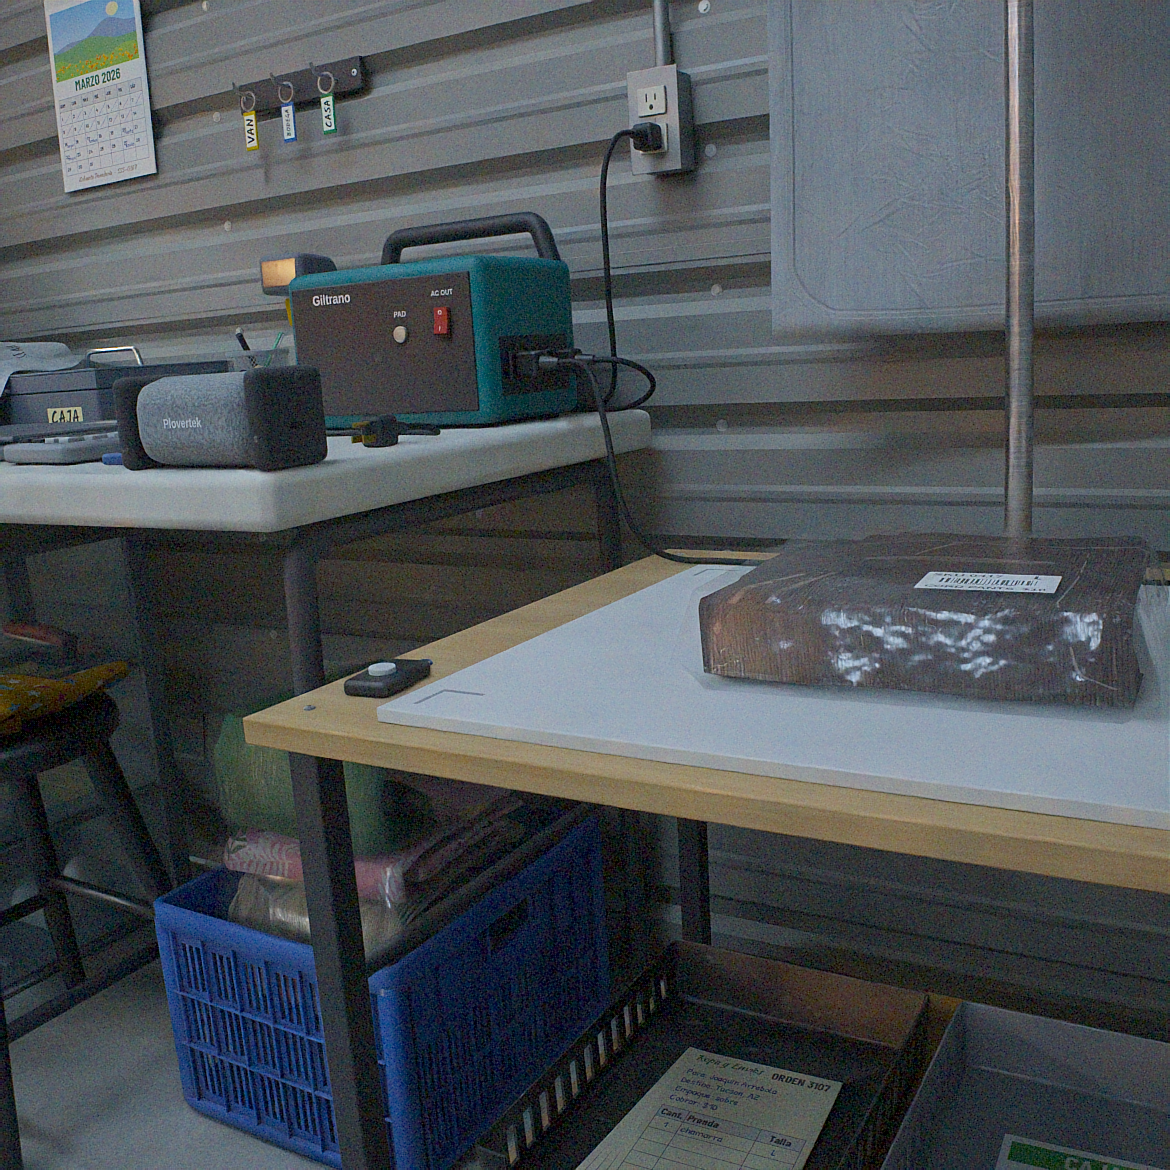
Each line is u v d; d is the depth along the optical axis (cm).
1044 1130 91.4
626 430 128.1
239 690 182.3
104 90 169.3
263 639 179.8
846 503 126.1
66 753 120.6
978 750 56.4
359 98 148.0
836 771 55.2
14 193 185.9
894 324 111.5
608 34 130.5
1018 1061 98.2
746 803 55.2
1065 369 112.0
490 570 152.4
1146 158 100.2
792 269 114.0
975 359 116.1
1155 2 96.7
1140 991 122.3
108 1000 152.9
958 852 50.3
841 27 109.2
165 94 164.6
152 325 176.1
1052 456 114.3
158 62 164.0
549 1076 94.3
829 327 113.8
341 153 150.8
